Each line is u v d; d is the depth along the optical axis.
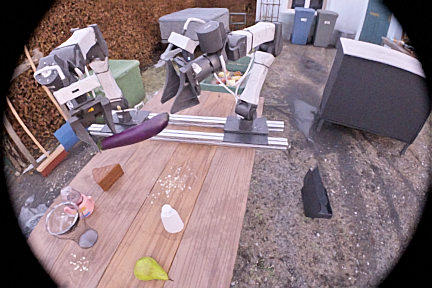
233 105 1.119
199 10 3.697
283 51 4.286
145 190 0.685
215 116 1.029
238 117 0.881
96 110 0.433
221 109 1.080
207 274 0.482
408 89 1.415
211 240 0.551
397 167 1.664
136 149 0.849
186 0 5.166
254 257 1.169
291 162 1.763
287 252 1.182
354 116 1.814
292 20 4.781
